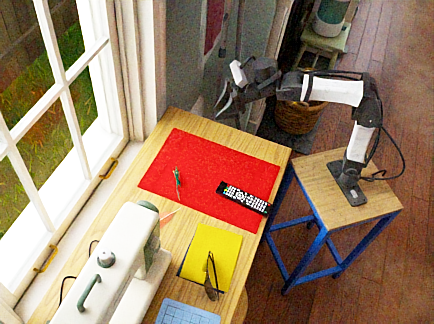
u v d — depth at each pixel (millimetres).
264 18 1838
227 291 1216
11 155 1006
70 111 1185
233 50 2034
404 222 2295
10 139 966
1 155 955
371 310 1976
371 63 3123
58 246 1385
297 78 1210
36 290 1291
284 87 1195
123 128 1588
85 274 918
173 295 1196
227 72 2154
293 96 1204
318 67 3028
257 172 1486
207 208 1376
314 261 2103
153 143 1527
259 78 1197
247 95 1231
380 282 2068
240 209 1386
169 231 1317
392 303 2006
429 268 2137
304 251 2131
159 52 1462
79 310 858
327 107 2791
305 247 2146
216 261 1270
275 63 1176
